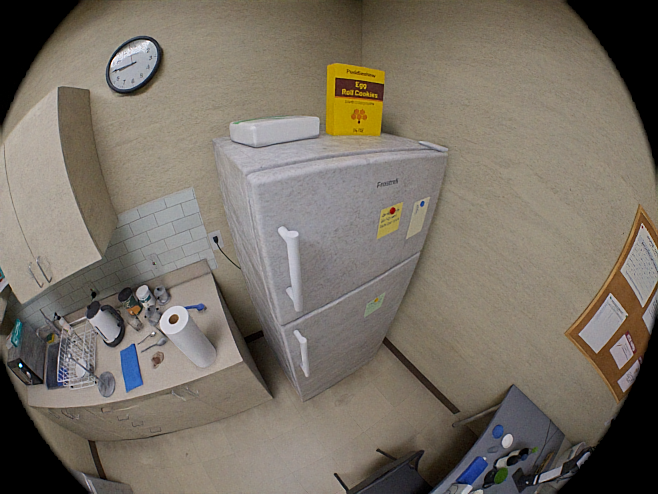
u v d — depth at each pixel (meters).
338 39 0.817
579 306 0.370
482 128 0.617
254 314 1.581
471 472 0.349
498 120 0.541
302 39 0.741
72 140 0.287
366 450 0.997
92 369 0.468
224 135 0.844
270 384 1.426
